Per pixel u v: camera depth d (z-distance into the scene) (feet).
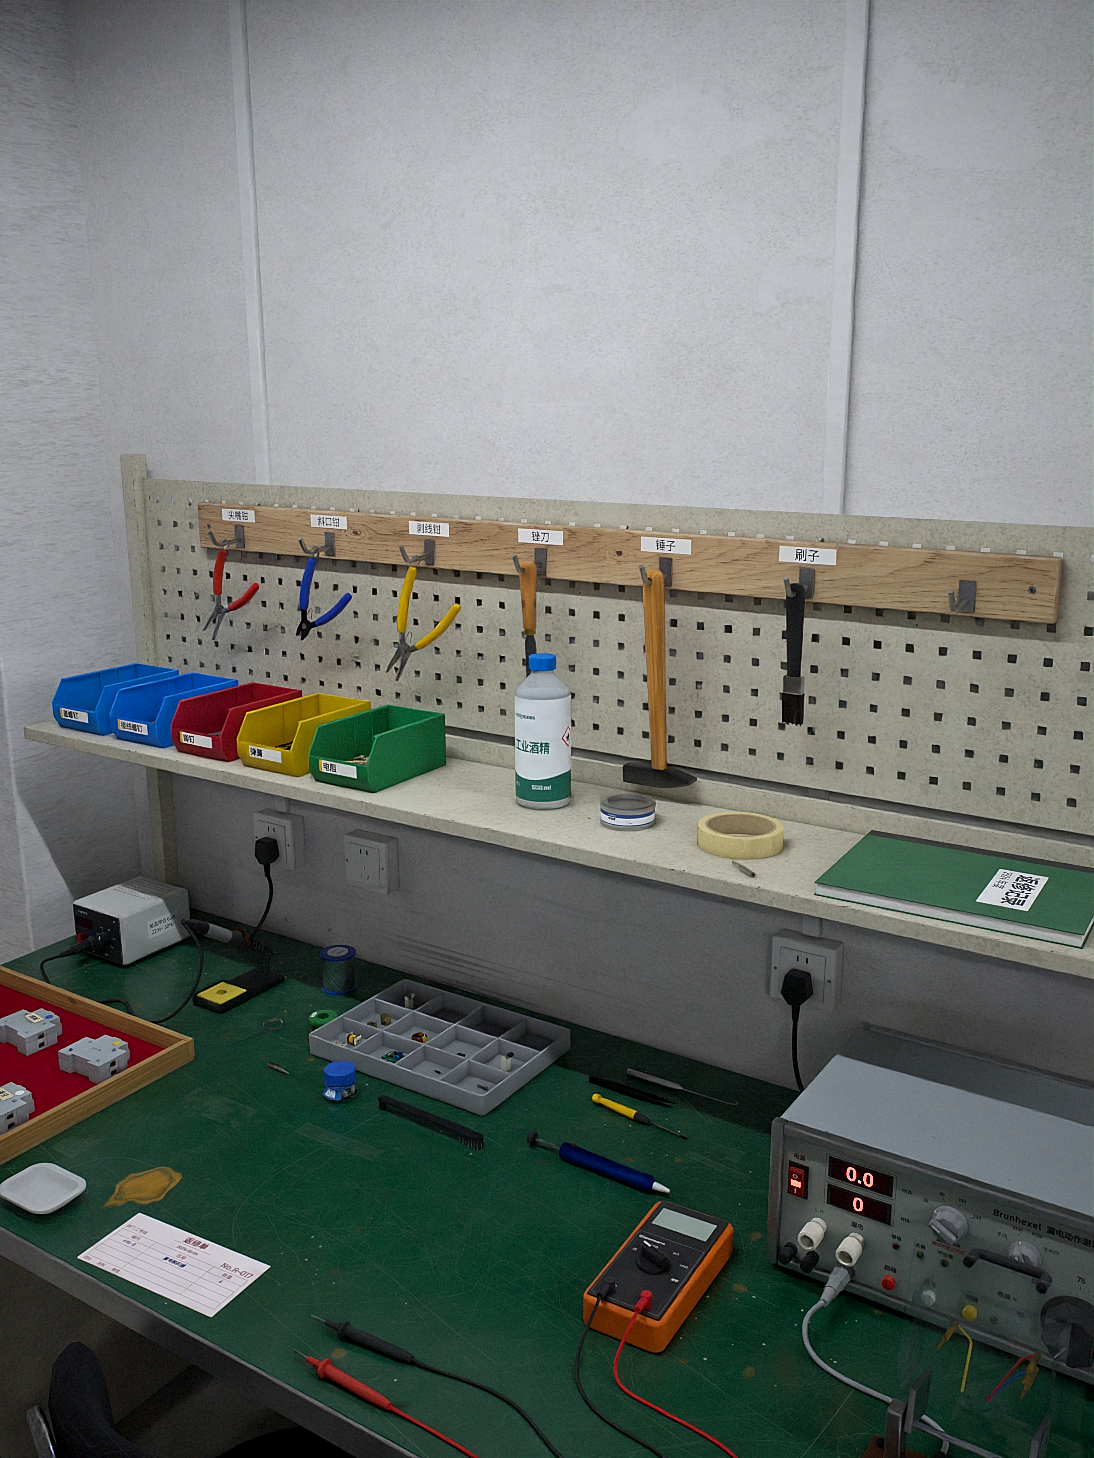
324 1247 4.587
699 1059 5.945
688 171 5.091
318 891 7.093
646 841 4.992
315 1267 4.483
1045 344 4.516
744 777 5.514
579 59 5.243
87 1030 6.098
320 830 6.986
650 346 5.336
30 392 6.855
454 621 6.032
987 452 4.697
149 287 6.836
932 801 4.954
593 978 6.182
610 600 5.548
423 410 6.032
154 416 7.019
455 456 5.987
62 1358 4.083
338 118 5.950
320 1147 5.192
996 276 4.557
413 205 5.825
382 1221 4.730
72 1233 4.667
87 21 6.681
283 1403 3.970
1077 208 4.374
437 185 5.734
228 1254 4.548
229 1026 6.178
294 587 6.544
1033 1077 4.620
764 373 5.094
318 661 6.566
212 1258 4.527
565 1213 4.773
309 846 7.058
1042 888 4.383
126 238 6.853
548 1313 4.258
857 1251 4.198
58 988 6.338
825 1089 4.544
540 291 5.563
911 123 4.605
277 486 6.464
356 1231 4.674
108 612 7.457
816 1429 3.781
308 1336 4.157
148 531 7.051
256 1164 5.079
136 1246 4.592
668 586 5.312
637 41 5.094
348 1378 3.929
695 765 5.489
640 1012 6.072
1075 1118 4.361
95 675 6.843
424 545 5.947
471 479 5.965
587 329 5.478
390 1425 3.800
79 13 6.700
